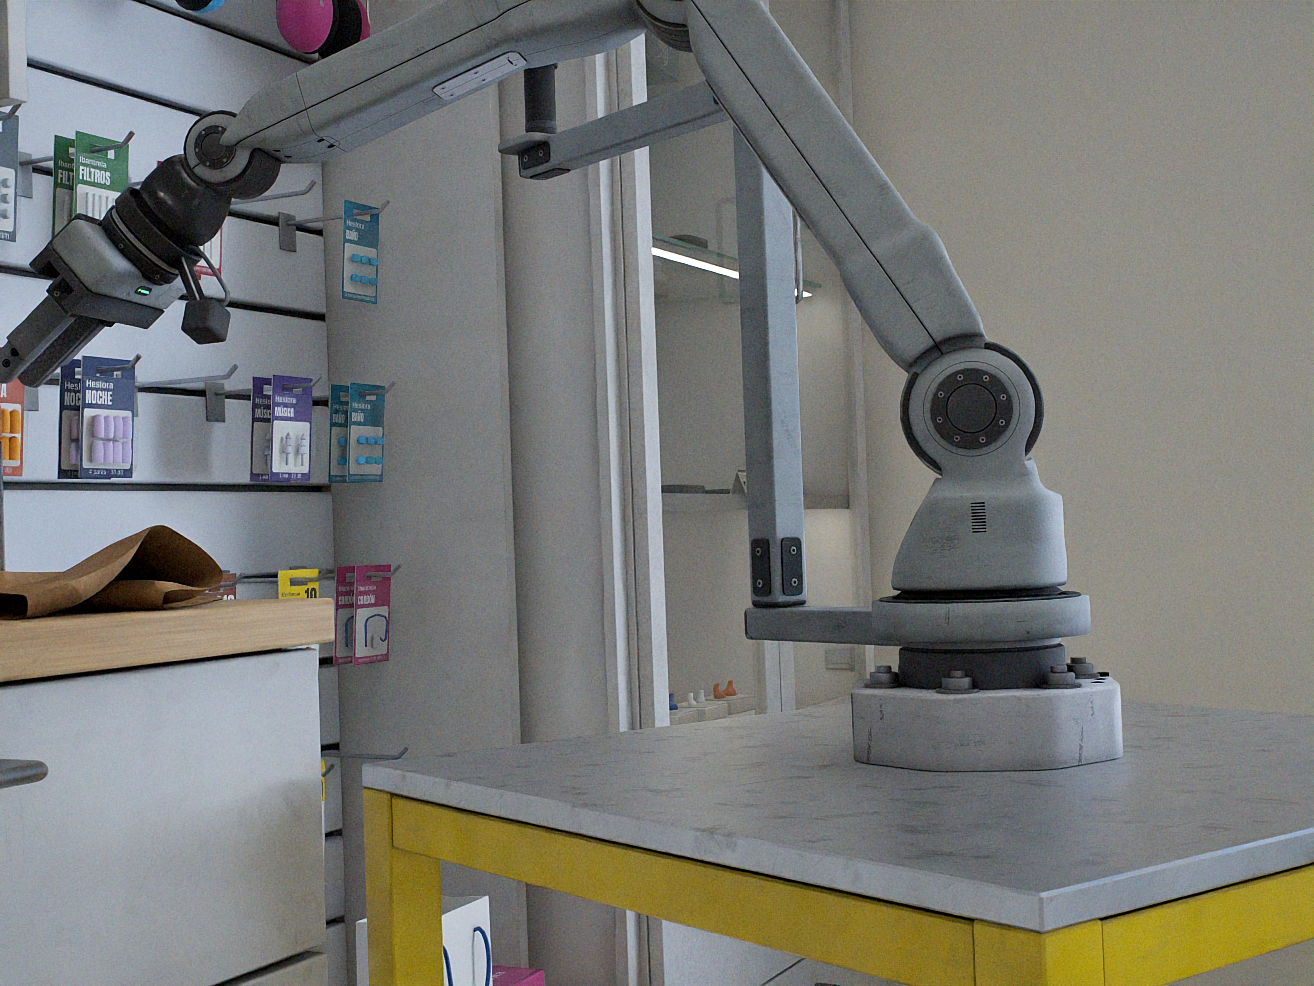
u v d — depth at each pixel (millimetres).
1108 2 2349
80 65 1643
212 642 1028
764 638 1268
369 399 1944
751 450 1283
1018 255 2405
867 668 2434
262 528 1853
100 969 955
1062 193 2377
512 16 1106
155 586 1007
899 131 2486
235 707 1065
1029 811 859
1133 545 2331
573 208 1878
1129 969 704
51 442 1590
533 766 1093
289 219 1913
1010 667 1030
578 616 1873
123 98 1693
